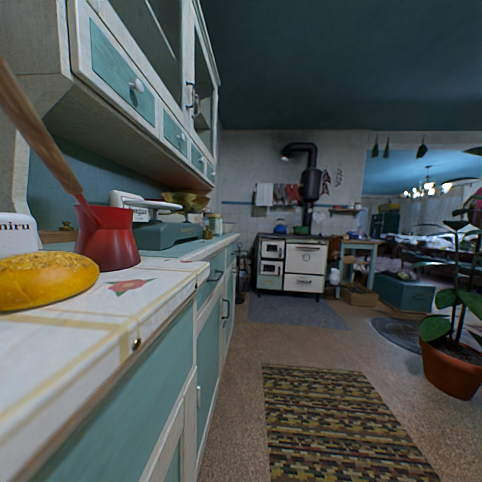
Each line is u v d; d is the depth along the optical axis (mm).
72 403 72
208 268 271
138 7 499
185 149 679
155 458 179
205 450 633
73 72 284
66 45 276
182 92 643
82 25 281
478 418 783
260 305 1790
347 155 2335
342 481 567
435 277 3184
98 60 308
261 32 1167
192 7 684
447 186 3171
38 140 106
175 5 711
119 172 705
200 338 491
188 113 695
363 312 1736
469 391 840
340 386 908
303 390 877
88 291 147
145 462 154
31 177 435
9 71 83
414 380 968
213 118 1085
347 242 1964
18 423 56
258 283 1927
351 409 795
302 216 2466
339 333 1373
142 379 144
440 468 611
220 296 740
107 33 326
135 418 138
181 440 248
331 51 1273
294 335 1323
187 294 191
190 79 698
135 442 139
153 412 163
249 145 2428
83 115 380
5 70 81
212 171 1076
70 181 136
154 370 162
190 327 250
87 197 579
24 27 268
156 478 179
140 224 374
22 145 300
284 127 2280
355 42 1205
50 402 64
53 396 65
